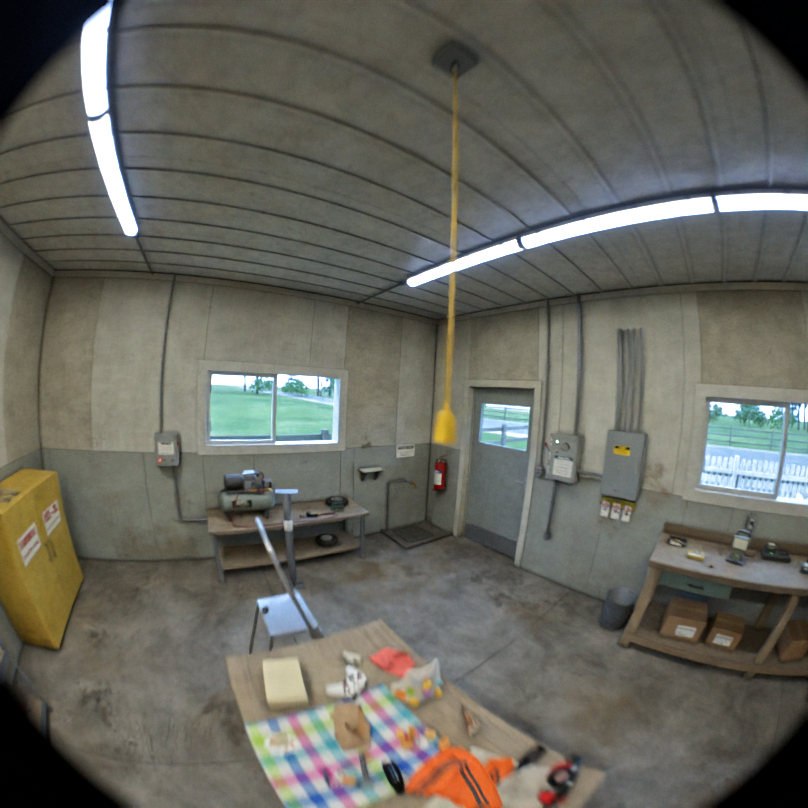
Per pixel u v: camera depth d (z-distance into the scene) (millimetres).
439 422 558
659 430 2075
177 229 1503
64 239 1003
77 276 1549
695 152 605
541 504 2982
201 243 1769
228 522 2451
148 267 1916
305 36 414
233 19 250
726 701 520
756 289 1290
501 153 1017
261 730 483
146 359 2193
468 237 1888
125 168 729
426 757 483
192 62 358
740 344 1476
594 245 1676
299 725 551
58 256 1159
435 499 4320
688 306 1833
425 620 2209
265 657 837
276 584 2458
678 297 1899
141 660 965
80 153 441
